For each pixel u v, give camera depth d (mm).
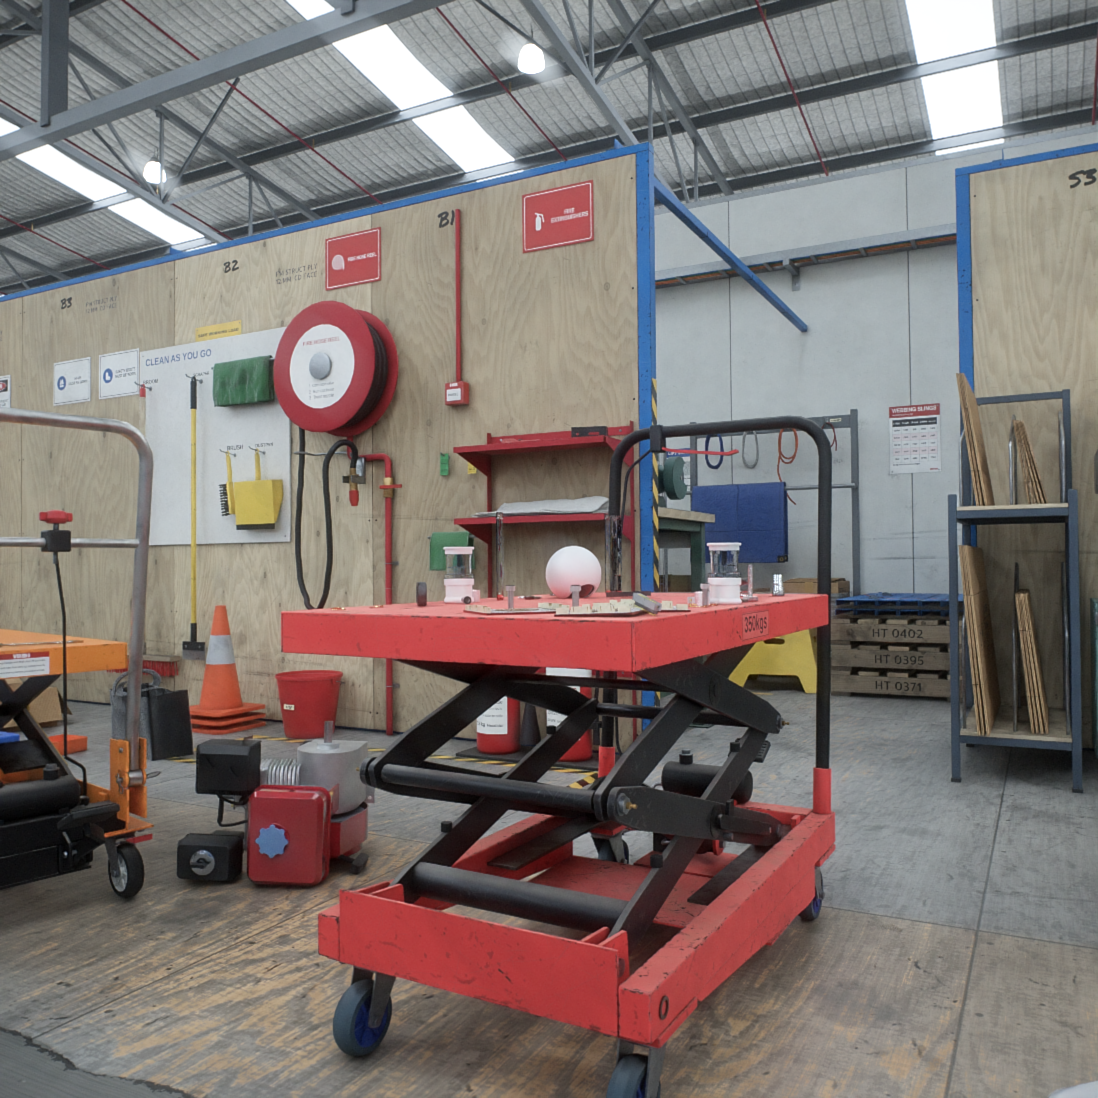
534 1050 1323
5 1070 1266
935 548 5731
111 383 4685
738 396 6327
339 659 3973
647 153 3335
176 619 4446
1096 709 2903
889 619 4737
